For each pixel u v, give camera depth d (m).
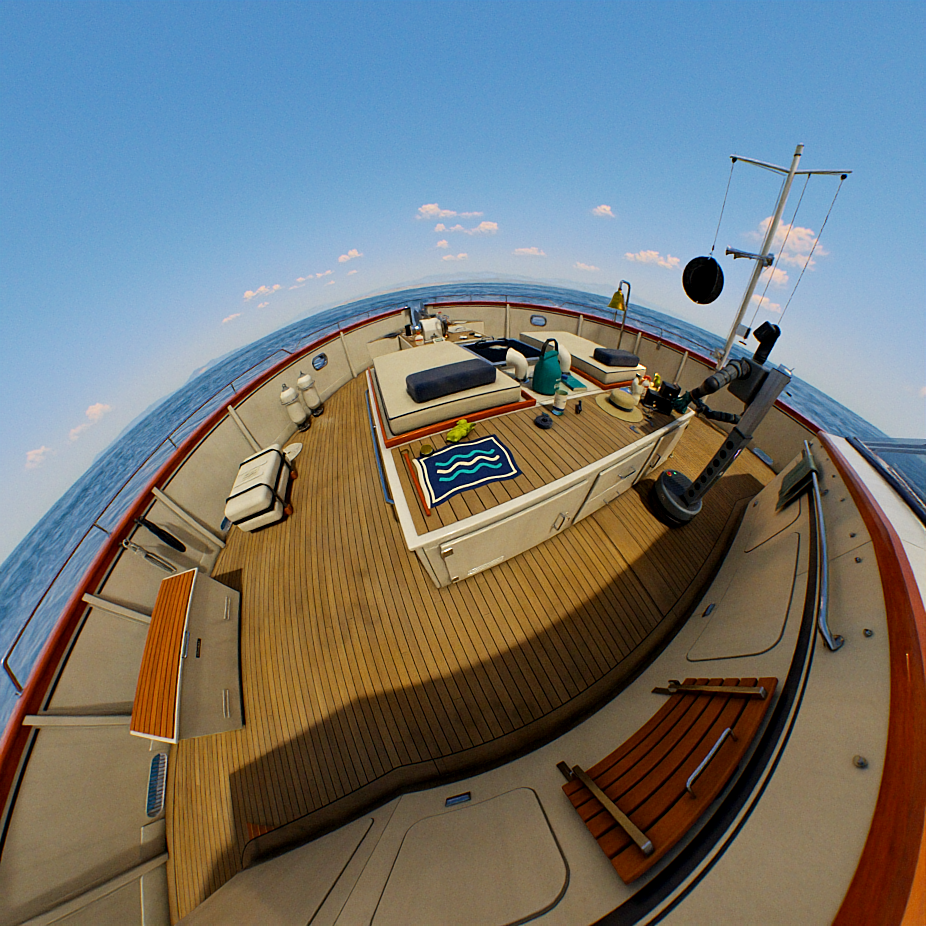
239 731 0.438
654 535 1.166
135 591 0.473
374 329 3.391
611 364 1.366
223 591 0.905
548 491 0.814
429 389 1.028
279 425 2.178
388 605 1.101
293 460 2.054
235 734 0.417
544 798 0.210
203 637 0.589
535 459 0.924
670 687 0.330
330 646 0.918
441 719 0.667
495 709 0.686
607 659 0.749
